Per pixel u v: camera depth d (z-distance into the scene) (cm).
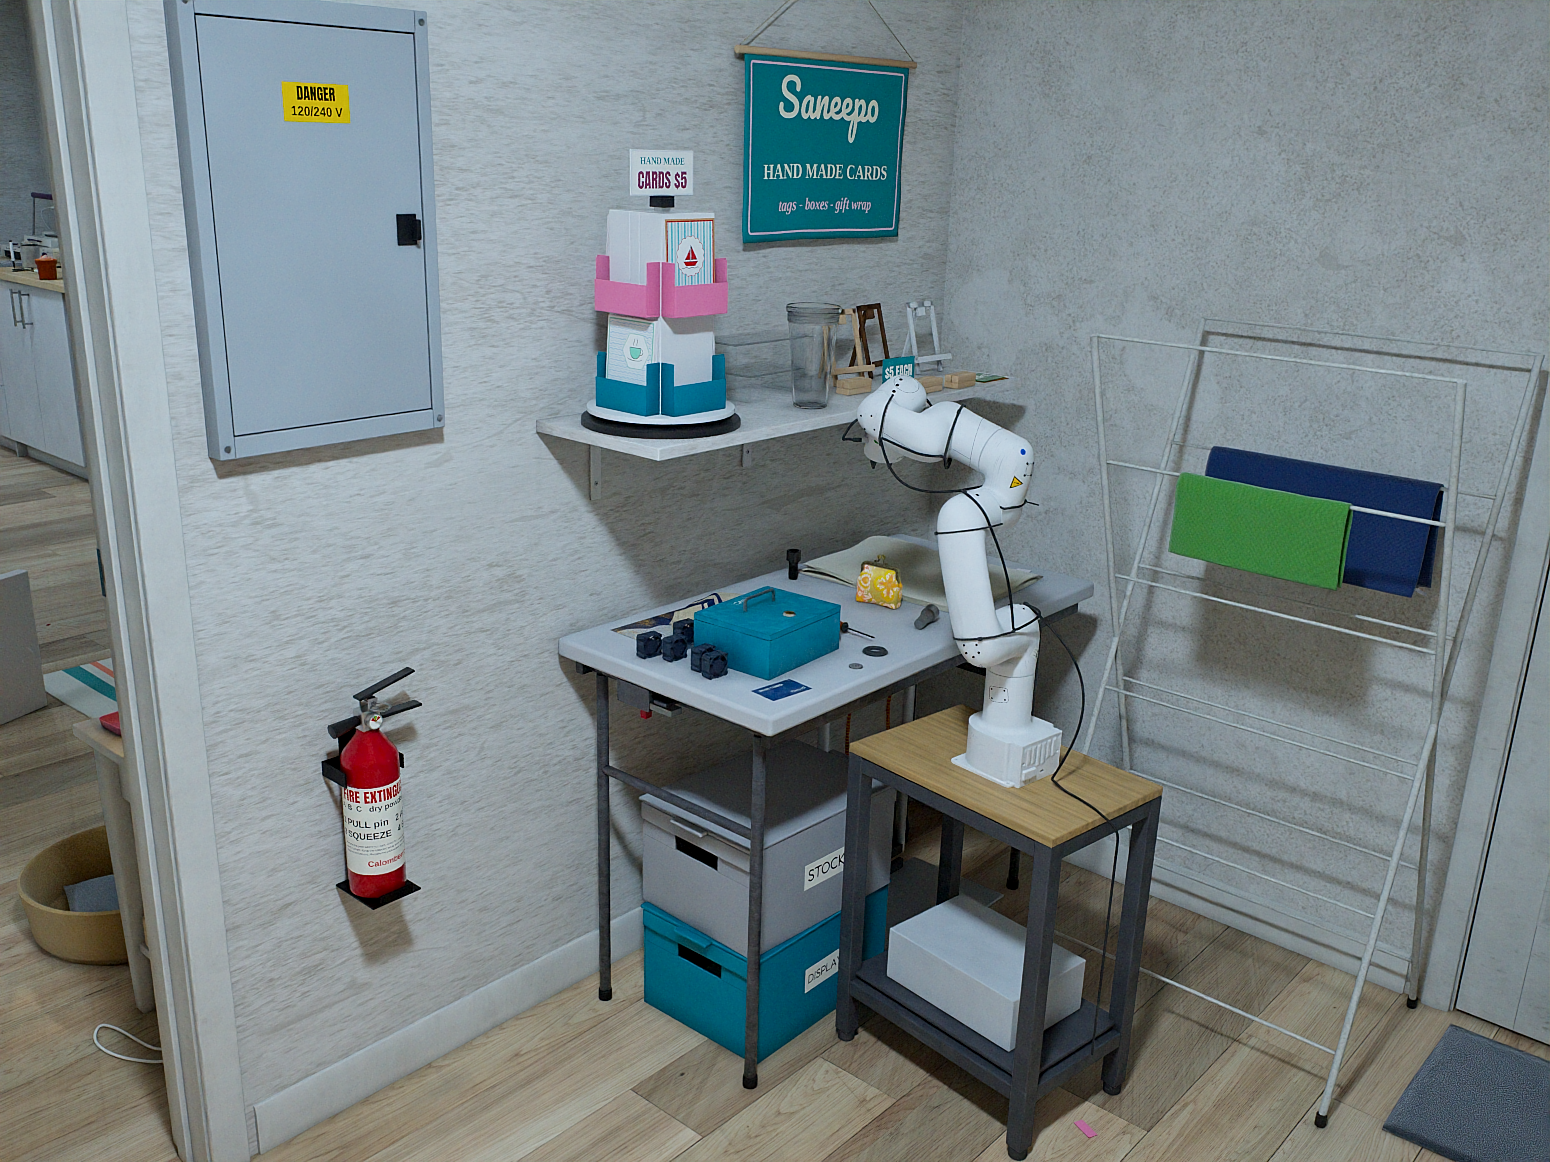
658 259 218.6
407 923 238.5
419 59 198.6
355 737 215.0
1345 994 278.1
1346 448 263.5
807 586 279.1
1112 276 287.4
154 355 182.2
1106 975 281.9
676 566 269.0
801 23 260.6
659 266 218.4
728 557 280.0
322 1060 231.5
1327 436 265.4
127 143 173.5
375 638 220.0
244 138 182.3
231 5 176.9
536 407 233.9
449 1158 225.9
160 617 191.1
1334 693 275.4
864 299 294.0
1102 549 302.9
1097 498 301.0
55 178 176.3
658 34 235.2
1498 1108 245.1
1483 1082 251.7
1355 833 278.9
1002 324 307.2
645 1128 234.2
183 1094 218.6
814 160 269.0
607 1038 257.2
